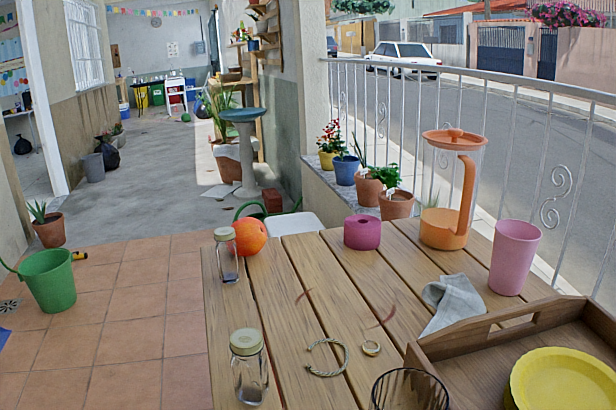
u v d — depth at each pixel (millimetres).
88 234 2714
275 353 494
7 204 2358
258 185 3341
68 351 1588
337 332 520
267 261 708
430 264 649
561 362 361
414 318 527
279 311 573
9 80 5791
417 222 801
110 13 9037
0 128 2312
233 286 643
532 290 545
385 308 555
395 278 622
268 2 2578
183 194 3294
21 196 2585
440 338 418
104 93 5469
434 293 564
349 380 442
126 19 9186
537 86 690
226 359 491
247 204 2175
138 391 1374
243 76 4375
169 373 1455
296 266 684
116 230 2733
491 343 438
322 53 2088
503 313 420
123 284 2069
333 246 738
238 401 426
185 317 1774
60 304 1838
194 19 9484
